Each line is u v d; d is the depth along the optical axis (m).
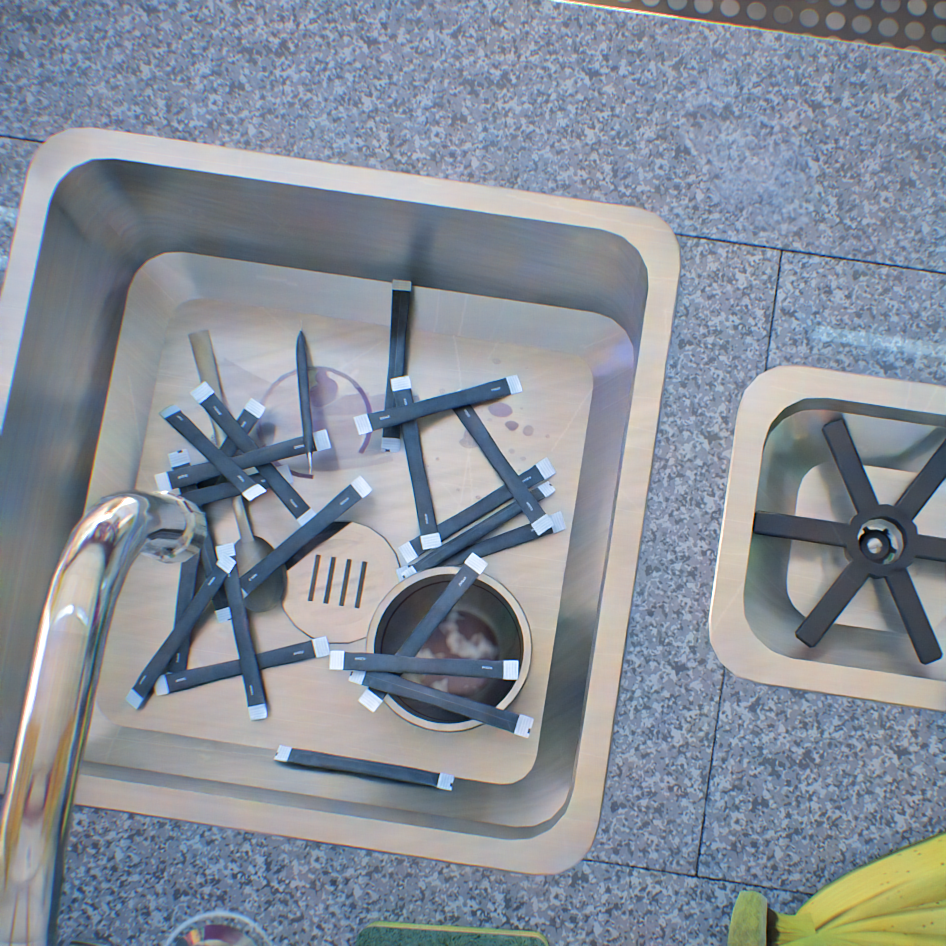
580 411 1.026
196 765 0.981
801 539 0.854
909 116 0.880
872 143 0.878
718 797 0.826
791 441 0.878
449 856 0.820
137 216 0.961
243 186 0.888
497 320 1.026
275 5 0.890
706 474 0.851
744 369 0.859
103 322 0.984
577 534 1.011
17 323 0.861
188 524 0.586
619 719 0.831
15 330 0.861
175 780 0.907
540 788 0.984
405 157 0.877
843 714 0.832
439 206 0.872
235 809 0.823
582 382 1.028
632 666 0.836
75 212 0.907
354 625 1.004
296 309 1.034
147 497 0.547
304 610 1.006
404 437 1.009
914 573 0.877
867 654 0.860
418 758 0.993
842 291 0.866
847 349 0.861
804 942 0.765
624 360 1.018
